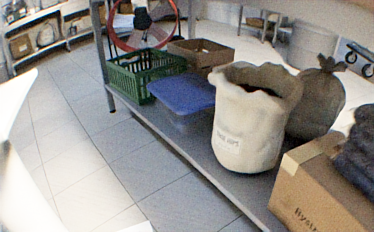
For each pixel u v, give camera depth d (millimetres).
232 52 1163
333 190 518
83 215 953
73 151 1177
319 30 1626
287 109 598
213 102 844
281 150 922
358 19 224
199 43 1295
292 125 908
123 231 914
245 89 703
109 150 1187
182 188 1070
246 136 679
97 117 1370
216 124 745
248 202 762
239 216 1013
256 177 825
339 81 748
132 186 1057
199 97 863
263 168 791
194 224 973
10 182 273
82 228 918
